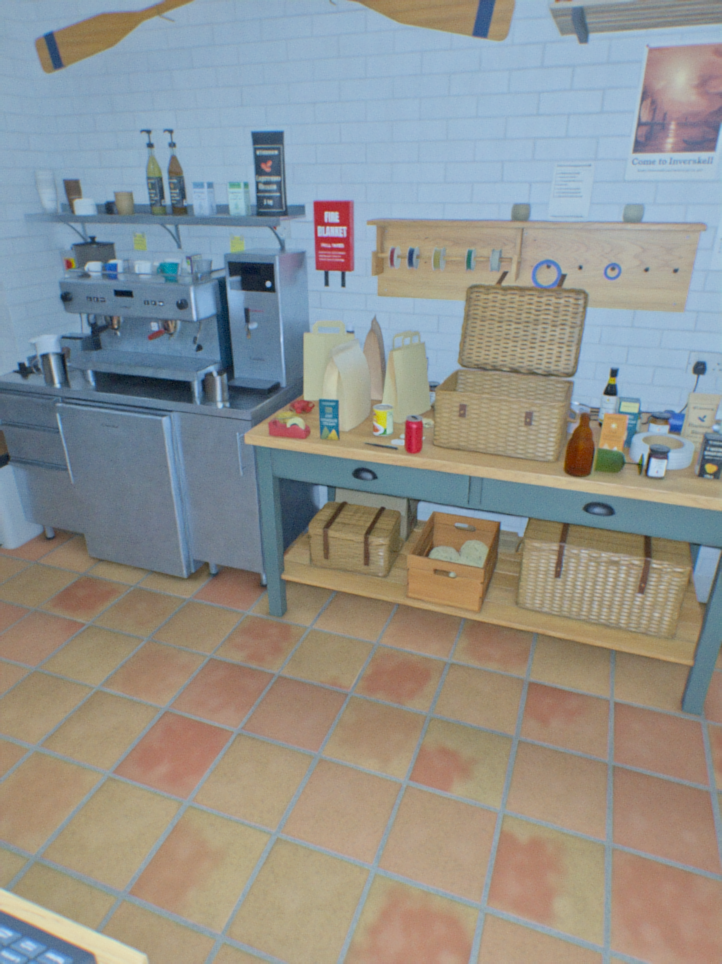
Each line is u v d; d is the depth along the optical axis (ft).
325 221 9.104
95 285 9.061
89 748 7.144
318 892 5.682
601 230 8.003
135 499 9.632
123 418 9.072
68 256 10.768
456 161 8.325
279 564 8.923
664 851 6.005
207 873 5.844
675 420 7.908
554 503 7.087
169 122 9.464
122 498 9.720
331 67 8.398
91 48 9.143
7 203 9.846
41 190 9.937
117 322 9.444
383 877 5.801
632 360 8.544
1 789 6.669
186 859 5.966
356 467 7.797
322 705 7.707
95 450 9.515
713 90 7.121
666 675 8.132
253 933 5.376
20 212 10.083
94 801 6.532
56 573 10.349
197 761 6.974
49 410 9.752
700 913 5.498
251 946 5.287
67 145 10.202
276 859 5.961
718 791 6.597
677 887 5.701
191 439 9.011
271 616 9.288
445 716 7.541
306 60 8.470
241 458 8.837
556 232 8.189
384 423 7.903
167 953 5.240
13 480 10.737
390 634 8.901
